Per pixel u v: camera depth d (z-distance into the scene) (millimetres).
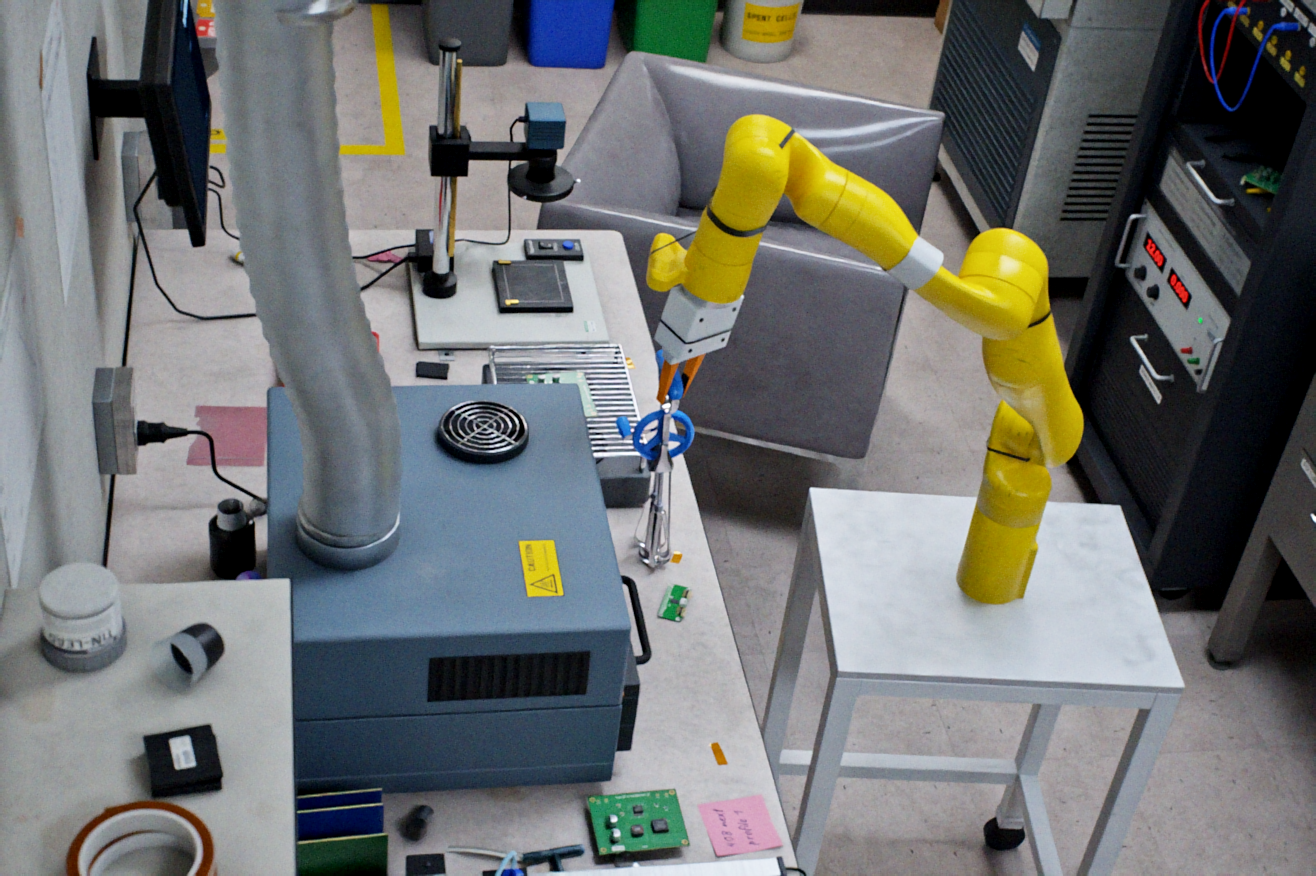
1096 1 4103
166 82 2113
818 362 3472
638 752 2129
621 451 2475
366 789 2012
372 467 1877
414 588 1935
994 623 2557
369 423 1846
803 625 2879
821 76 5552
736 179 1952
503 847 2000
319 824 1916
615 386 2532
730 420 3598
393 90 5204
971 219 4972
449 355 2697
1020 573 2566
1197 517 3594
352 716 1939
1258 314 3296
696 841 2035
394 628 1885
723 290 2060
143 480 2413
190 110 2269
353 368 1802
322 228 1699
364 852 1897
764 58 5569
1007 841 3228
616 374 2612
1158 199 3711
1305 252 3225
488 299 2795
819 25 5833
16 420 1602
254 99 1601
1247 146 3578
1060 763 3425
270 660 1495
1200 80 3656
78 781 1377
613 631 1923
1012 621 2564
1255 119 3649
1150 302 3754
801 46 5700
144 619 1516
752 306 3430
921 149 3871
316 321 1751
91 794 1369
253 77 1587
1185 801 3382
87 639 1446
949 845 3242
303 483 1932
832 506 2722
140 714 1435
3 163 1568
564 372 2602
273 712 1451
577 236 2996
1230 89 3680
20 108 1674
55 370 1884
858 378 3477
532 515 2047
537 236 2983
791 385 3515
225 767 1402
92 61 2252
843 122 3850
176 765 1377
